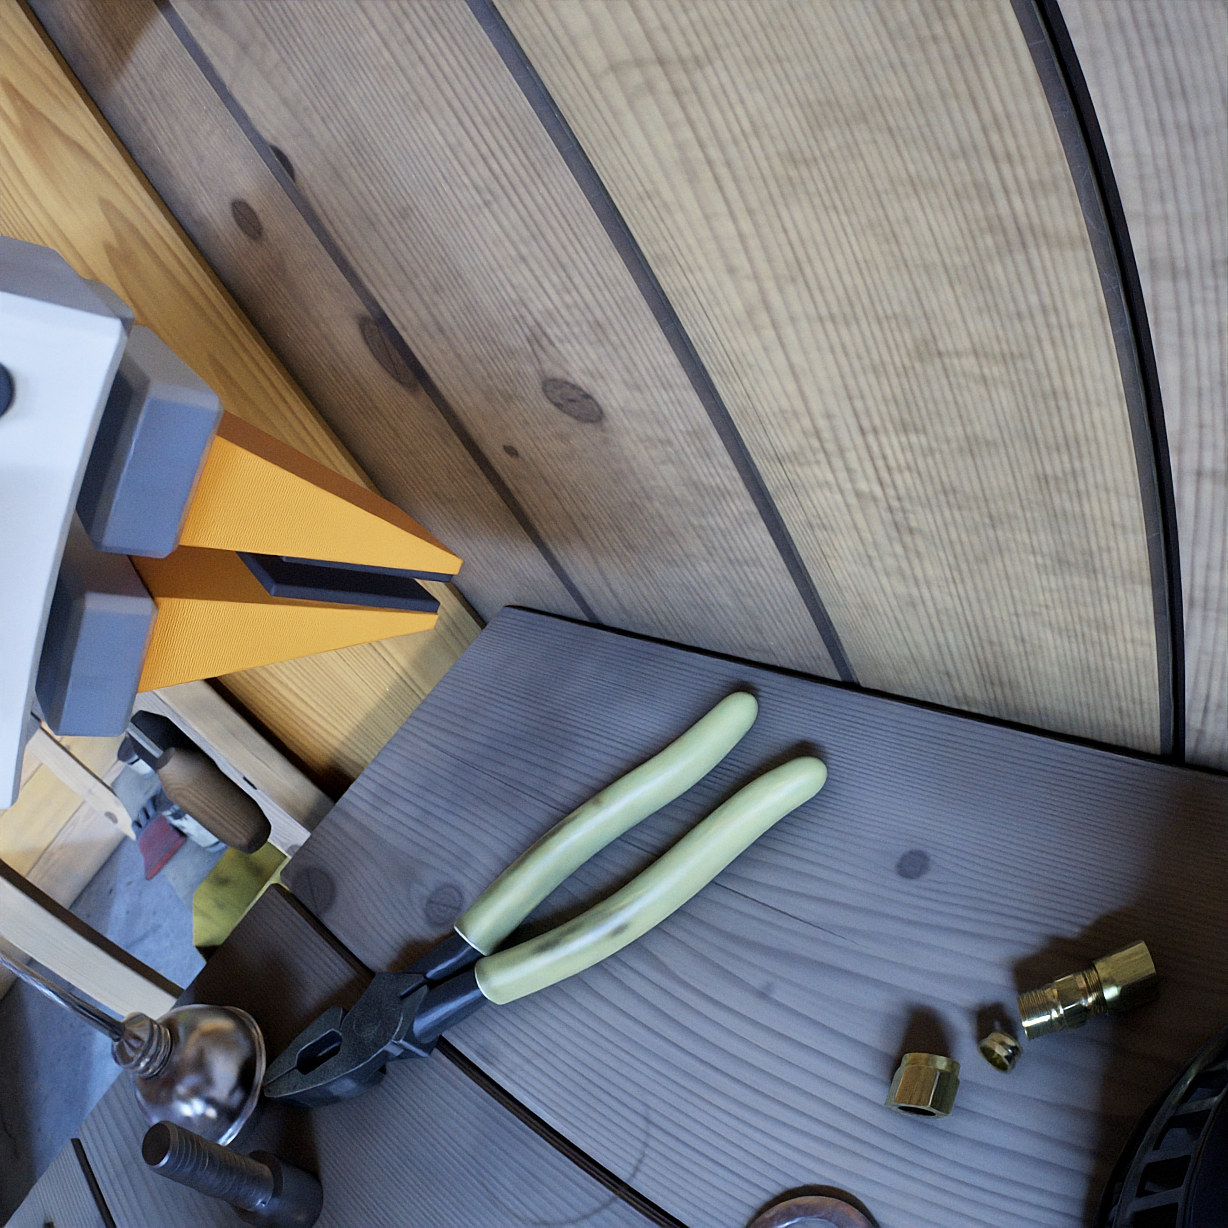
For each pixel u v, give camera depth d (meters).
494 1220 0.224
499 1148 0.243
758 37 0.151
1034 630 0.240
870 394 0.214
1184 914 0.195
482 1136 0.249
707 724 0.314
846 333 0.203
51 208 0.317
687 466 0.289
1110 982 0.181
